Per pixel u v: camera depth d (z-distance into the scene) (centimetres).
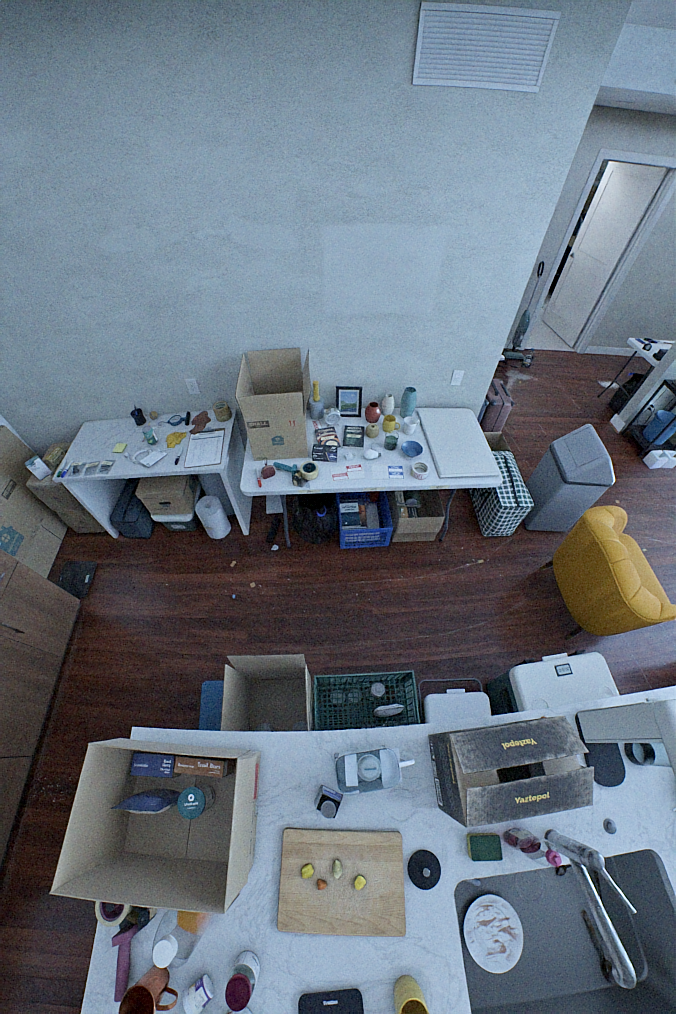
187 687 194.8
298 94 103.2
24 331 167.7
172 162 117.1
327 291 166.0
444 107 106.6
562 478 208.9
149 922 73.1
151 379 202.4
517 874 96.0
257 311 173.0
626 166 298.9
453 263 154.4
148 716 184.0
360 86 101.9
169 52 92.1
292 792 95.8
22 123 101.7
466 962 83.6
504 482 233.5
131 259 145.6
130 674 198.0
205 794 88.1
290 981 69.1
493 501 234.0
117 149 111.7
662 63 122.3
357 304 172.2
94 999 65.7
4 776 141.2
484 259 152.3
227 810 92.0
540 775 80.8
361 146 116.6
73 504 227.0
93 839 73.9
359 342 191.0
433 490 252.0
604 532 165.3
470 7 85.7
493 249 148.3
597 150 249.2
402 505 260.4
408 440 210.6
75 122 103.6
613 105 213.7
